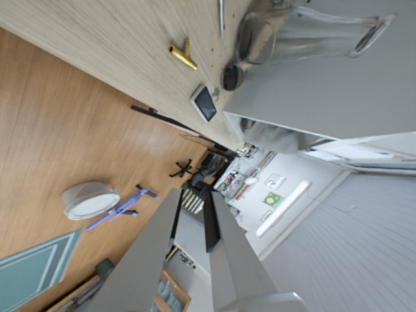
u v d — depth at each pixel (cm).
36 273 110.5
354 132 25.8
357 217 143.9
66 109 62.7
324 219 183.1
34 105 54.4
